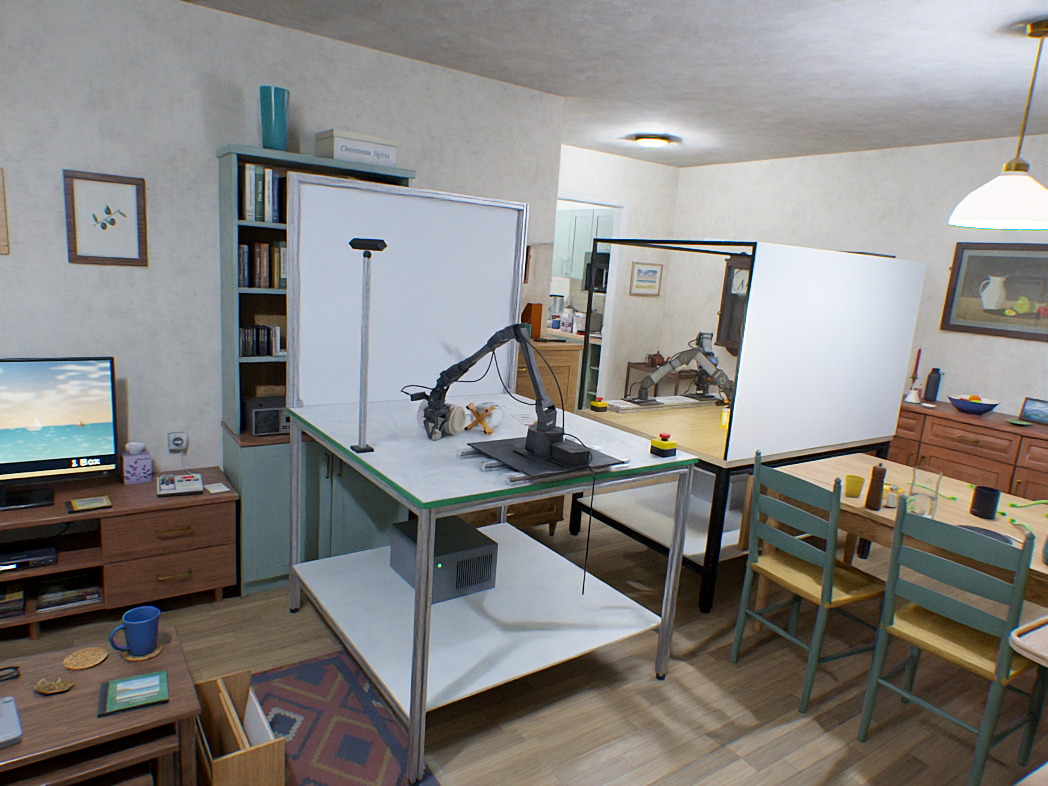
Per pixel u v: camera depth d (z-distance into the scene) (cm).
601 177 571.2
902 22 243.8
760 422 311.6
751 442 310.9
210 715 200.9
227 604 298.2
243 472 291.3
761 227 551.1
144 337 294.6
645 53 300.0
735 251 573.3
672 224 628.3
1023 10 226.1
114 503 267.8
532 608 268.4
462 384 327.0
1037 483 363.5
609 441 262.6
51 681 161.3
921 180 448.2
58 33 257.5
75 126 266.1
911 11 233.6
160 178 285.8
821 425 340.7
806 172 515.8
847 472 305.3
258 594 308.6
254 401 307.1
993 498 254.0
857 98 346.6
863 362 350.7
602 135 493.5
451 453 231.0
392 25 287.9
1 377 250.4
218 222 301.6
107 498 269.5
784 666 282.3
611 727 236.9
